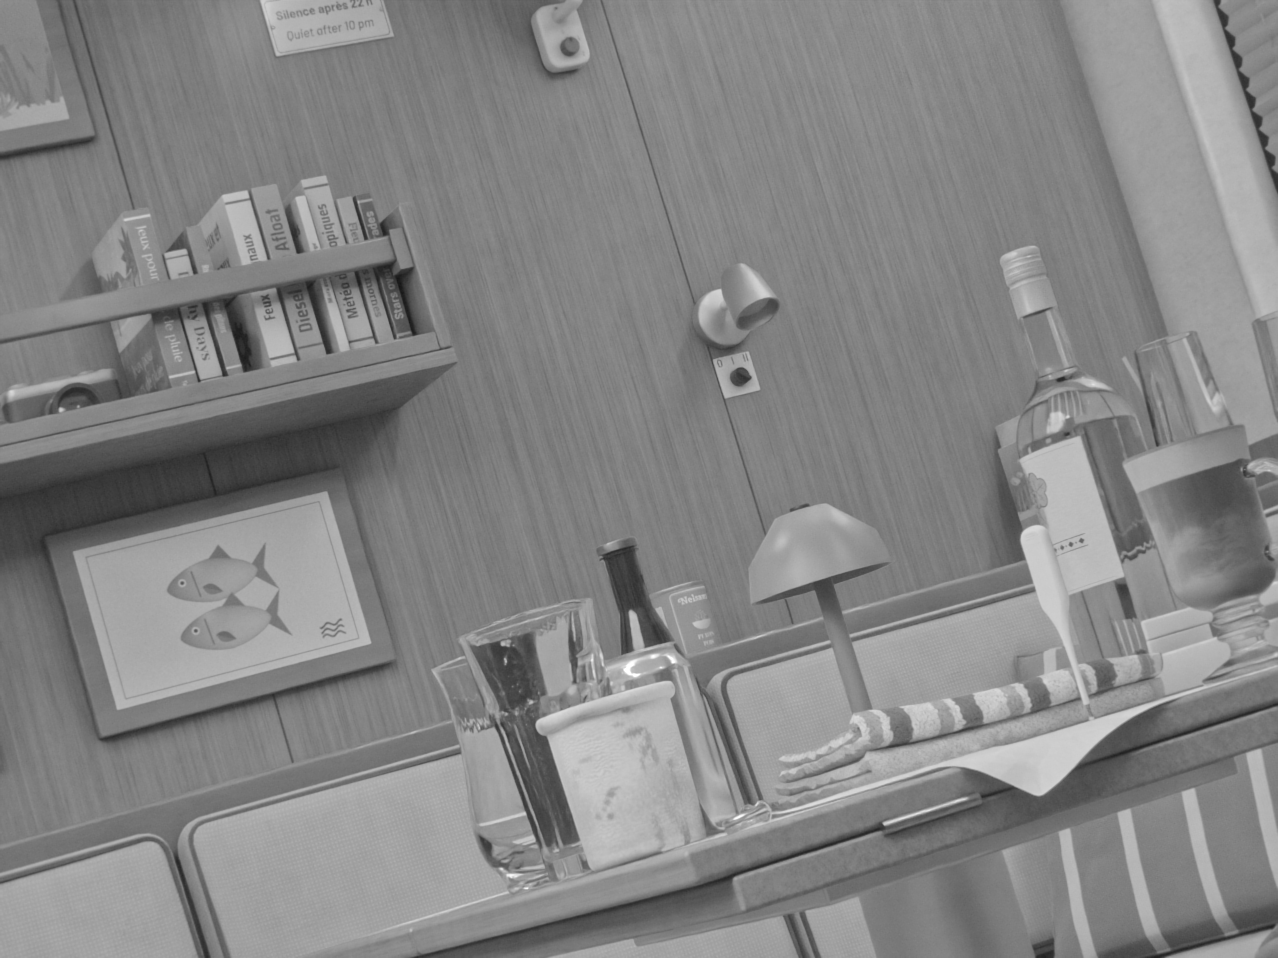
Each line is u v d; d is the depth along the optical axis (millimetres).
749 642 3396
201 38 3546
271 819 3095
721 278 3650
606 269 3678
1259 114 3779
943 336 3836
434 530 3520
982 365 3848
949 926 2051
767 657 3400
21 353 3382
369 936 2219
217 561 3397
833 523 2209
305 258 3321
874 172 3851
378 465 3512
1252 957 2945
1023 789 1599
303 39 3592
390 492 3510
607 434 3630
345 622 3437
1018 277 2116
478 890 3146
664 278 3705
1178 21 3829
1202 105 3814
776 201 3788
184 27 3541
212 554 3396
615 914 1707
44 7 3465
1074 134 3979
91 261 3436
